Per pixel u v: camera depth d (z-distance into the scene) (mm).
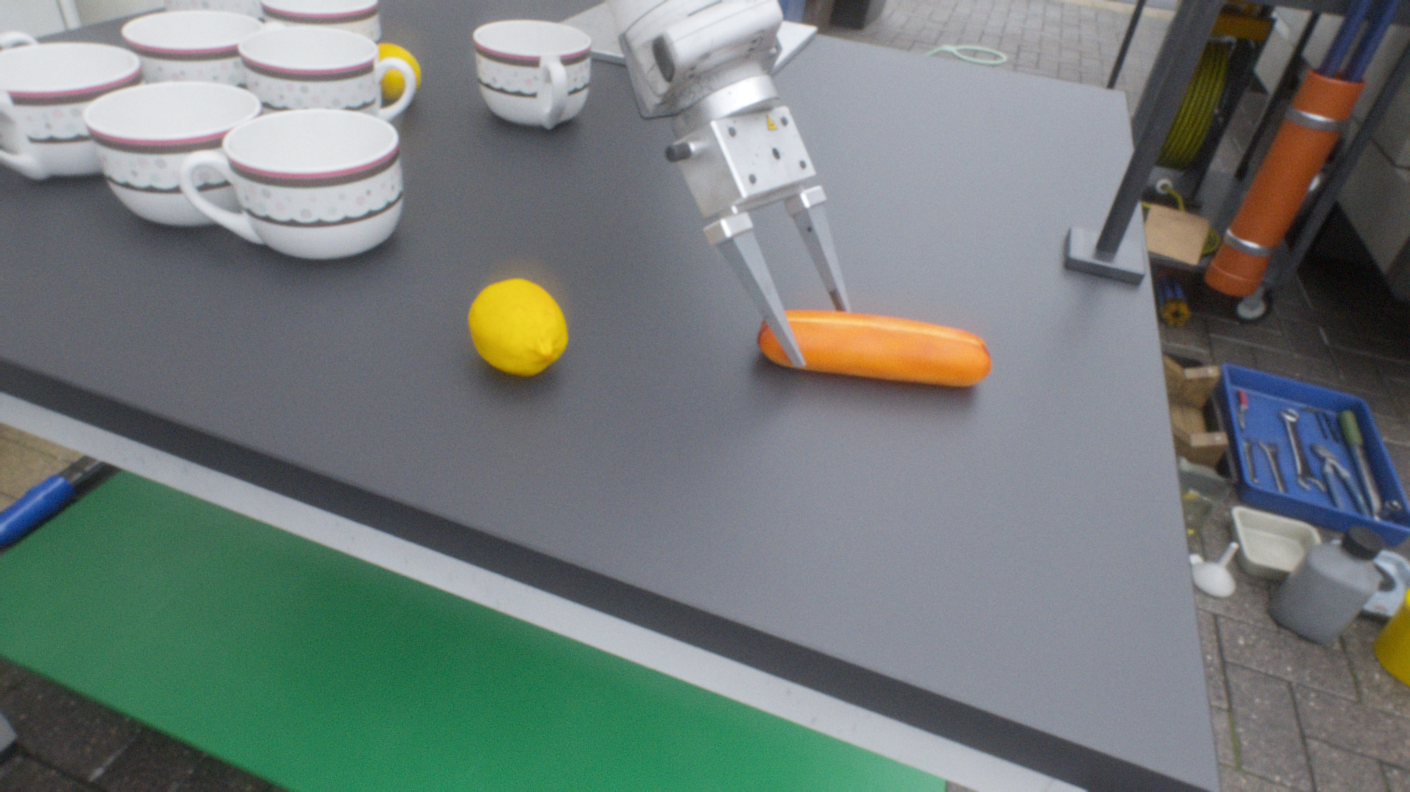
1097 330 626
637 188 751
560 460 463
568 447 472
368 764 871
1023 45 4436
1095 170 888
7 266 564
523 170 759
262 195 555
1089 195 832
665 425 495
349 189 564
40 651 939
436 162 756
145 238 608
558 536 419
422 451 459
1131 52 4528
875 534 440
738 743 926
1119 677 382
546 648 1000
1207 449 1710
